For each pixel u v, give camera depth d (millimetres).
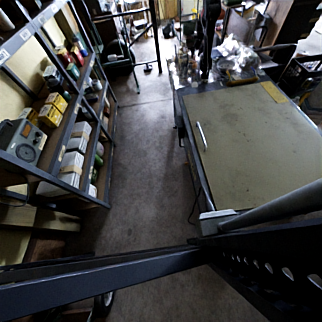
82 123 1474
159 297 1152
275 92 910
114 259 511
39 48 1497
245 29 1267
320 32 3058
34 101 1337
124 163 1871
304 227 77
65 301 178
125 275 227
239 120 822
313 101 1600
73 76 1400
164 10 4490
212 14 806
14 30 813
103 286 205
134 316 1110
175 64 1262
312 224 73
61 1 1252
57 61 1079
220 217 343
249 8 2313
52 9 1114
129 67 2905
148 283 1205
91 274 204
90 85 1997
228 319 1048
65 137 1038
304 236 78
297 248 84
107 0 2878
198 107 917
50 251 1266
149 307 1127
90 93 1916
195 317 1072
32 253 1109
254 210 168
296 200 105
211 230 330
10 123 842
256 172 648
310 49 2803
